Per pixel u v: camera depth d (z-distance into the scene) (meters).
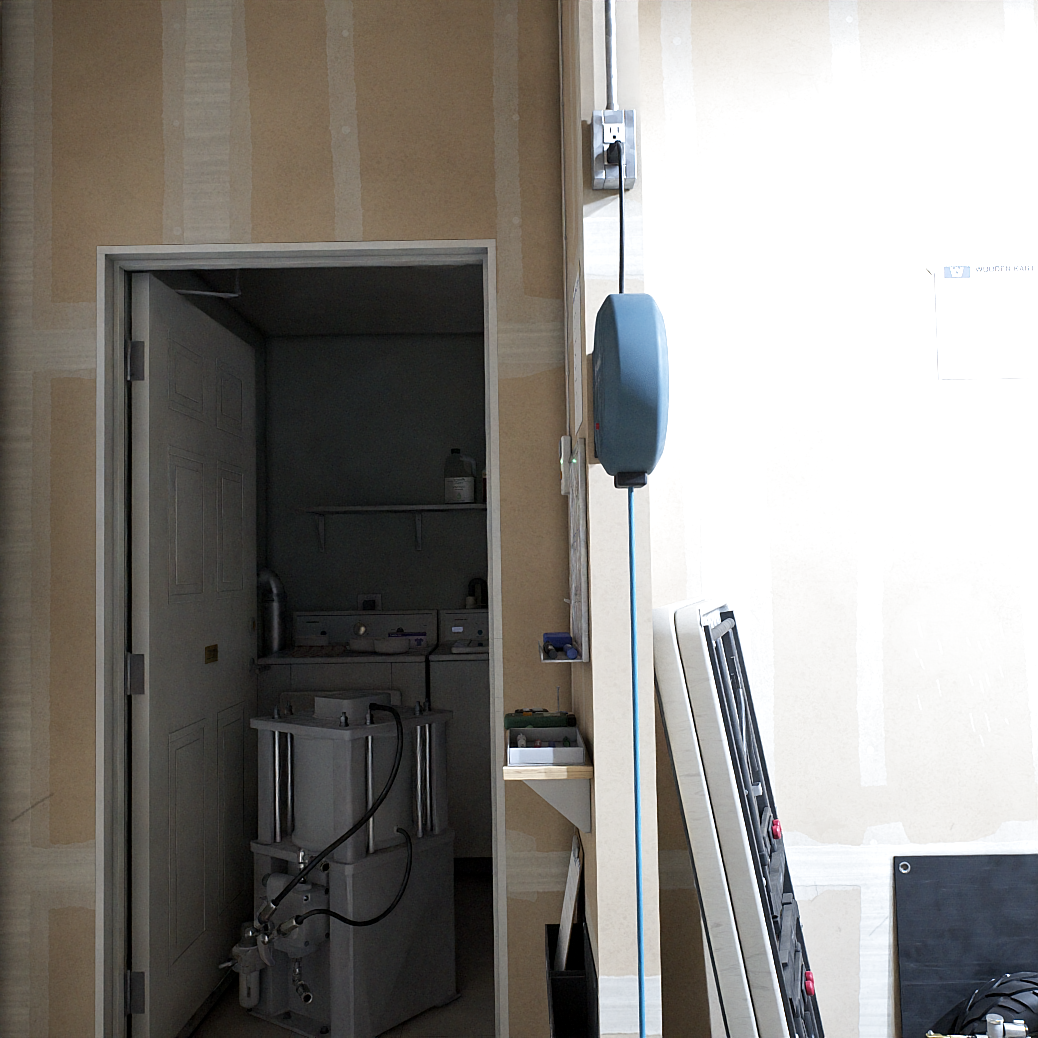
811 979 1.961
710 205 2.423
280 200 2.426
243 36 2.445
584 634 1.718
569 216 2.103
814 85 2.437
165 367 2.665
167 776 2.625
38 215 2.425
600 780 1.649
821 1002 2.337
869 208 2.422
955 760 2.362
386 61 2.441
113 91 2.439
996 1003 2.204
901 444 2.396
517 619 2.379
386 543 4.938
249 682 3.341
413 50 2.442
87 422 2.402
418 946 2.886
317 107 2.436
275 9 2.448
